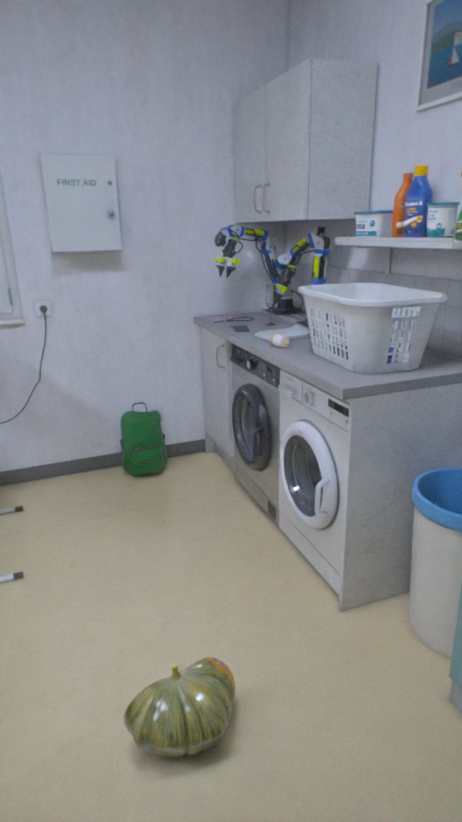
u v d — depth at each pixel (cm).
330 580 216.9
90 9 260.9
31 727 161.0
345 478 188.4
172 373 331.8
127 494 300.4
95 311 303.9
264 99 259.1
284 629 197.2
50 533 263.4
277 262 283.1
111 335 311.2
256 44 292.6
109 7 263.5
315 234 260.2
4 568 236.9
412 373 190.8
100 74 270.4
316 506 199.6
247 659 184.0
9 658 187.0
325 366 203.1
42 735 158.4
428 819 134.2
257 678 176.2
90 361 311.4
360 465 186.9
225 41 286.6
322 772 145.9
